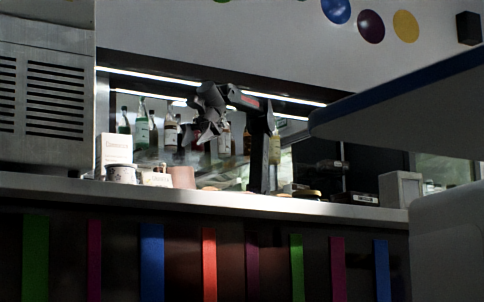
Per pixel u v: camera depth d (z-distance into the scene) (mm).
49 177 2228
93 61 2388
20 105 2252
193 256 2523
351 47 6111
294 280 2684
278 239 2690
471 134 1144
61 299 2291
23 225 2271
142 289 2412
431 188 5606
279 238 2693
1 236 2240
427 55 6499
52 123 2289
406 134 1136
